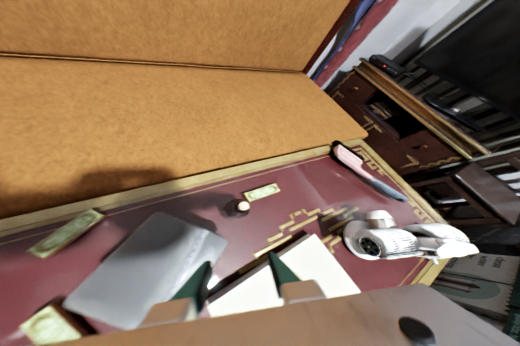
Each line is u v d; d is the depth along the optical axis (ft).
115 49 2.032
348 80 4.057
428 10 3.561
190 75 2.492
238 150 1.970
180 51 2.318
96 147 1.515
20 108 1.513
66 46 1.847
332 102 3.343
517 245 2.431
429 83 4.258
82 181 1.339
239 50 2.612
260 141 2.152
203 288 0.245
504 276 1.481
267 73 3.226
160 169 1.578
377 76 3.554
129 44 2.031
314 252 0.971
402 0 3.120
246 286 0.789
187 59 2.464
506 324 1.072
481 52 2.521
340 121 3.016
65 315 0.627
